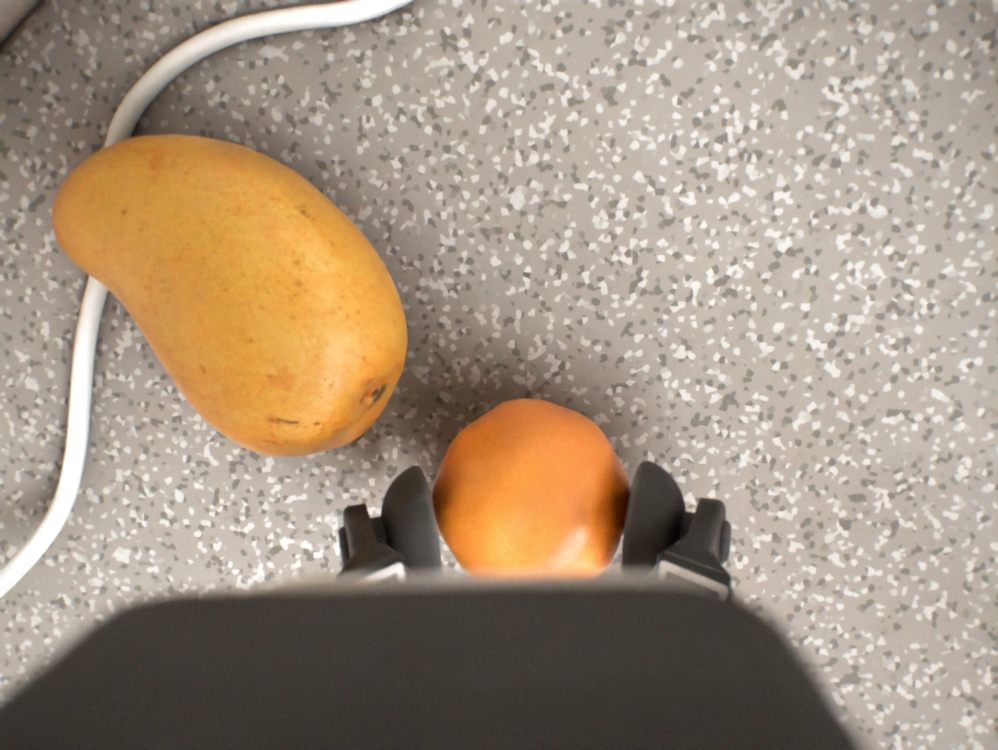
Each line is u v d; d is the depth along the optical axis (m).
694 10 0.243
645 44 0.246
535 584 0.054
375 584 0.062
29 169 0.273
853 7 0.238
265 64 0.259
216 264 0.210
